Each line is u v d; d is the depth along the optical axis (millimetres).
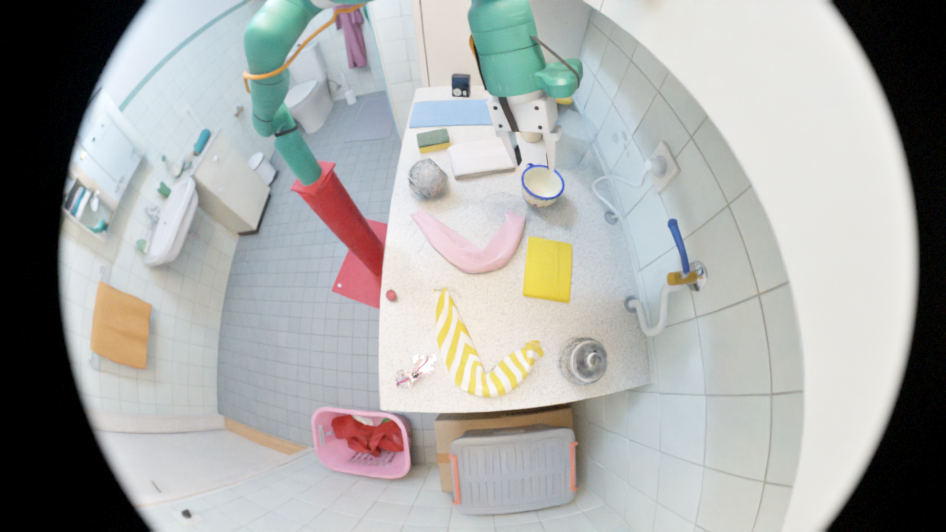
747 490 147
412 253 589
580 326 543
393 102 1460
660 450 409
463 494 598
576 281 581
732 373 271
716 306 329
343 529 424
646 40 104
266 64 214
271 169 1692
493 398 480
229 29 739
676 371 419
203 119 901
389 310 537
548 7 555
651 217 520
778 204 53
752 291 251
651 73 408
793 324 168
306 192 713
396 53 1121
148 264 569
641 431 501
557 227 632
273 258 1492
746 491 148
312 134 1981
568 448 668
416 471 1013
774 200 55
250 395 1111
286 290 1415
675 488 315
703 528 187
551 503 586
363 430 1059
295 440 1055
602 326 544
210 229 1192
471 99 804
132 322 397
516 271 584
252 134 1528
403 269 573
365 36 1593
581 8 543
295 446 1035
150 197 574
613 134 636
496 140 707
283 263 1484
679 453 346
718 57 60
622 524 436
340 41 1563
